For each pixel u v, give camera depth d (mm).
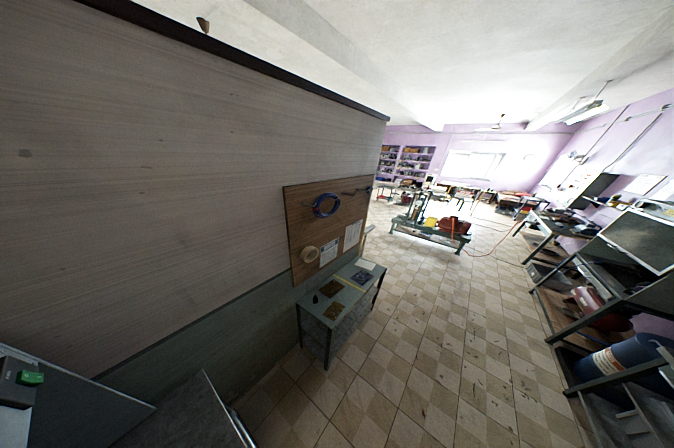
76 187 296
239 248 592
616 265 1556
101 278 365
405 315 1719
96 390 410
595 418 1012
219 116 403
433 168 7479
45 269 306
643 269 1476
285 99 502
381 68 2551
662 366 859
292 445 929
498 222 4436
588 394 1116
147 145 337
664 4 1292
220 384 823
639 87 2636
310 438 955
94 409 423
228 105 407
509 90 3057
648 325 1516
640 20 1445
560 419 1085
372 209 4826
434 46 1960
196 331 598
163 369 563
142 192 358
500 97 3427
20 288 295
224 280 599
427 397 1146
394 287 2069
